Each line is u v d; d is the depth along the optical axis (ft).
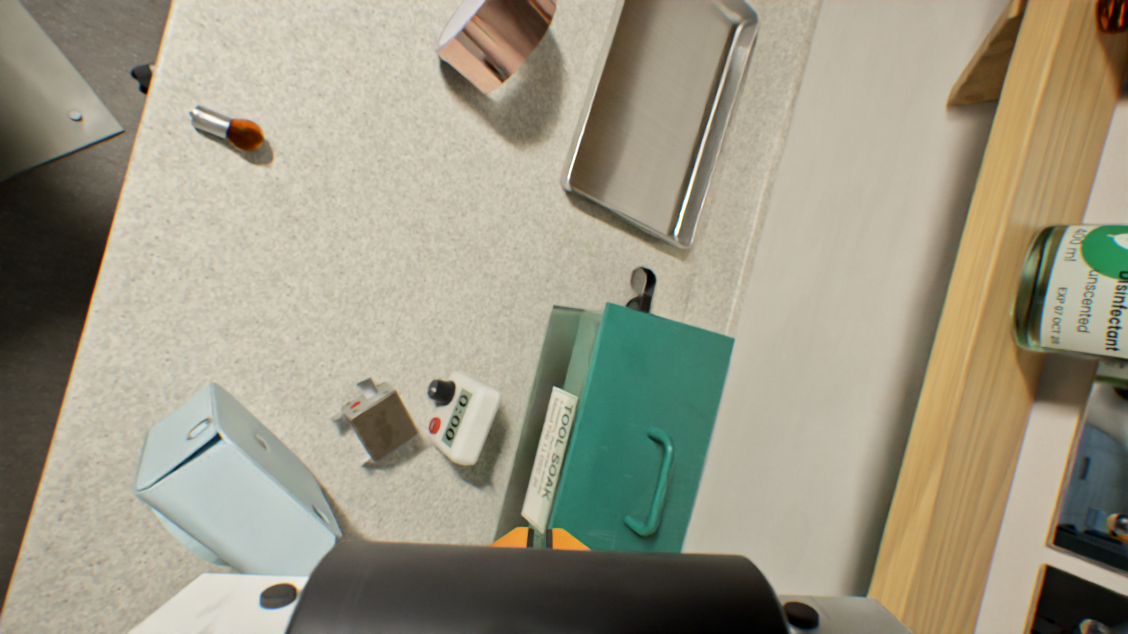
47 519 1.217
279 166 1.363
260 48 1.304
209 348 1.337
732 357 2.073
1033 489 1.307
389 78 1.476
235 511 1.021
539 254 1.818
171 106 1.228
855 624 0.319
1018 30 1.261
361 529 1.617
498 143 1.680
